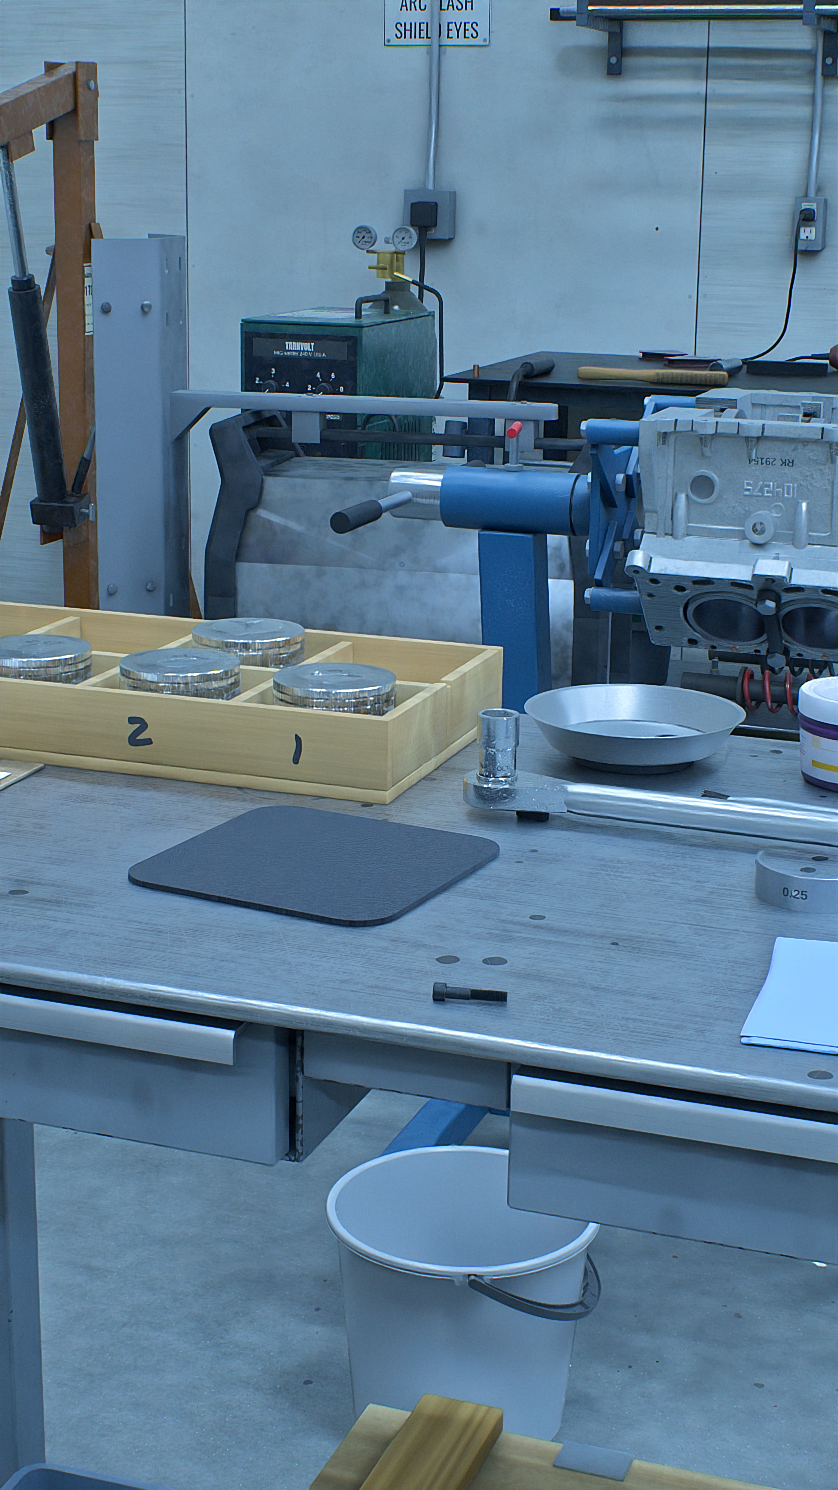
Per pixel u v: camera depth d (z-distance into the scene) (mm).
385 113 4939
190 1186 2827
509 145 4860
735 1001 1081
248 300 5158
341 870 1259
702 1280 2607
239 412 5233
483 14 4809
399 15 4874
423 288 4718
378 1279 2170
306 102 4996
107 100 5161
